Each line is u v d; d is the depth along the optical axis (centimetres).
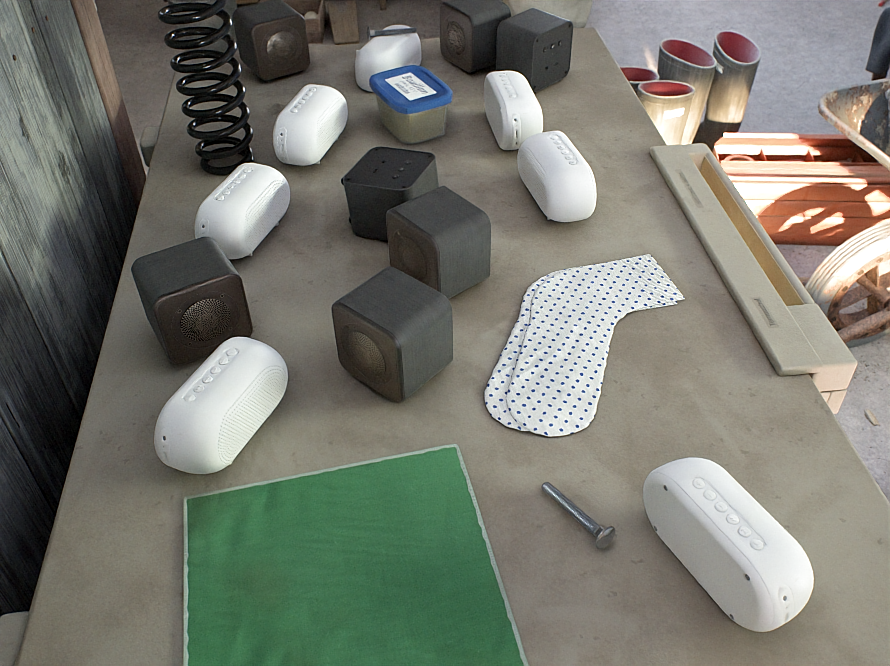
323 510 73.8
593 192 100.5
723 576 63.8
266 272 99.2
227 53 105.2
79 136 116.3
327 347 89.5
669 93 239.3
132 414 83.0
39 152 101.6
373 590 67.9
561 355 87.1
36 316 95.7
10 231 91.1
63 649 65.2
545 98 129.7
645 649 64.1
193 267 84.3
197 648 64.7
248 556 70.5
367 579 68.7
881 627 65.1
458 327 91.4
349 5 366.3
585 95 130.1
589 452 78.2
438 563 69.7
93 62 124.6
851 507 73.2
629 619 65.9
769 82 318.6
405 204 91.9
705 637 64.7
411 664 63.4
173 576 69.6
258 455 78.8
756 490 74.7
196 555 70.7
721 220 103.1
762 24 357.3
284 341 90.3
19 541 86.6
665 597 67.2
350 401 83.6
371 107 128.7
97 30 127.4
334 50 144.0
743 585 61.8
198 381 75.6
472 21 129.3
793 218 238.2
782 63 330.0
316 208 108.9
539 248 101.6
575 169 100.6
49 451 95.9
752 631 65.0
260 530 72.4
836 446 78.2
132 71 337.2
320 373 86.6
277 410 83.0
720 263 96.9
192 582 68.9
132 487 76.4
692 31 354.0
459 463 77.3
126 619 66.9
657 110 230.3
